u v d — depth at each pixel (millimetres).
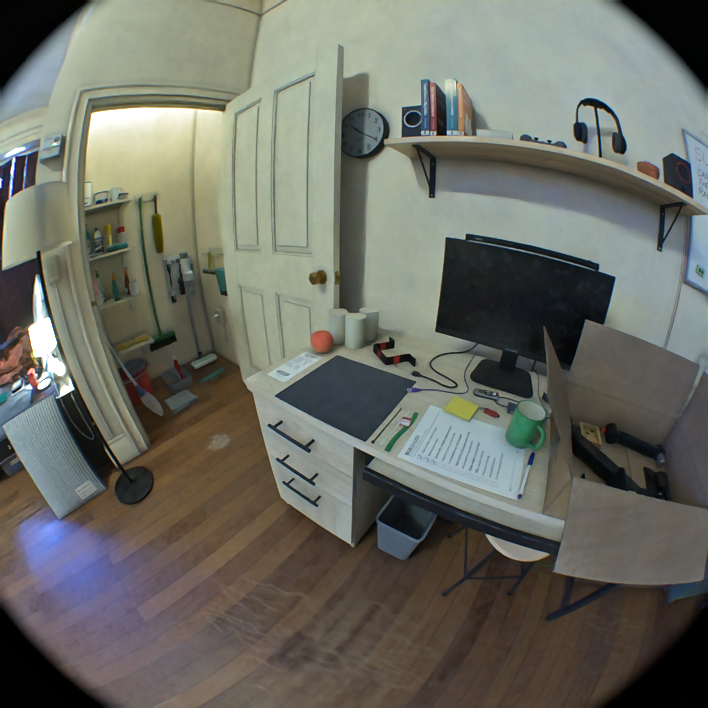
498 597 676
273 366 893
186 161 1665
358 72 810
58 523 626
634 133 342
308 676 424
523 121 601
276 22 786
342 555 932
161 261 1841
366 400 738
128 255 1571
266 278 1364
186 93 843
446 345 1142
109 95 493
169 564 744
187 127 1506
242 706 232
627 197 490
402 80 747
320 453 742
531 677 262
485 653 452
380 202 1060
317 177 952
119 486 1014
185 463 1298
